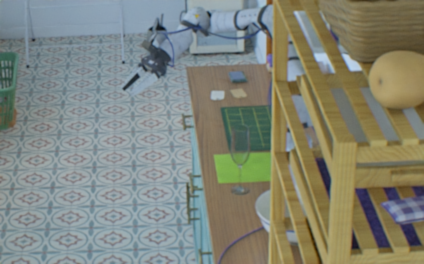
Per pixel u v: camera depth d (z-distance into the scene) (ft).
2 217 16.172
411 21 6.392
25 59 22.247
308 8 7.597
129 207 16.198
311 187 6.563
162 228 15.553
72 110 19.682
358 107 5.981
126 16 23.168
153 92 20.203
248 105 12.576
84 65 21.713
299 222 7.379
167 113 19.278
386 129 7.185
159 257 14.827
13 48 22.899
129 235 15.436
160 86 20.448
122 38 21.578
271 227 8.688
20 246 15.354
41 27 23.325
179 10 23.052
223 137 11.828
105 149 18.094
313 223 7.199
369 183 6.484
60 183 17.068
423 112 5.857
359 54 6.529
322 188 6.540
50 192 16.811
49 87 20.767
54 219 16.014
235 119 12.224
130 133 18.609
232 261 9.478
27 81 21.126
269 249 8.859
